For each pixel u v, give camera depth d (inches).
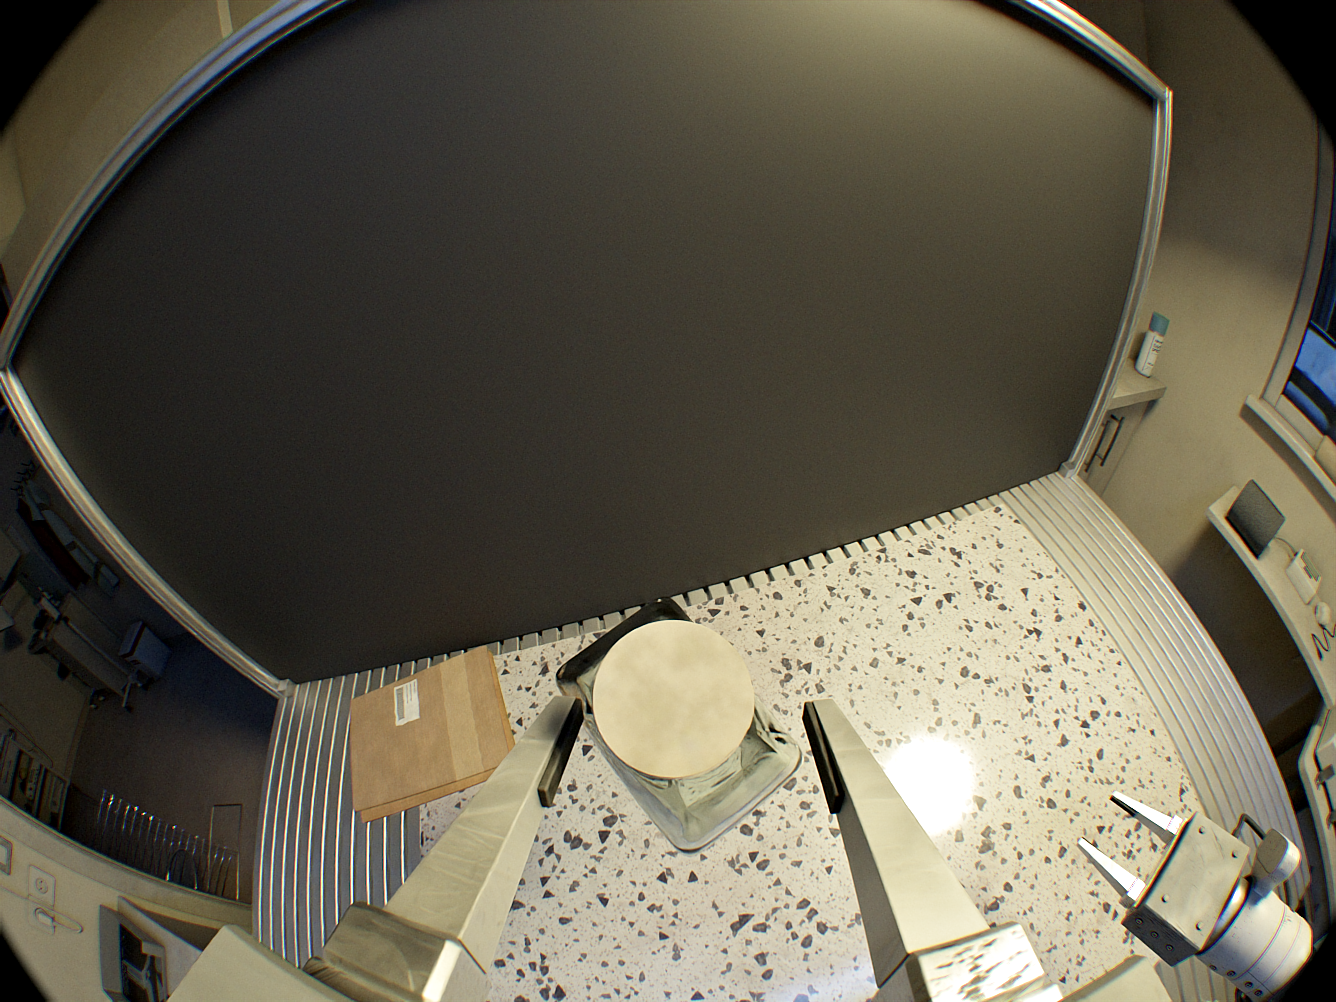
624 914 15.55
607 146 10.90
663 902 15.80
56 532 34.04
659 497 21.94
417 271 12.21
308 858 17.10
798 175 12.47
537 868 17.39
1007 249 15.10
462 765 21.27
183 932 12.09
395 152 9.14
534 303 14.22
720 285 15.19
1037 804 14.54
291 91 6.05
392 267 11.81
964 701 19.50
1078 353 20.46
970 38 7.65
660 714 3.04
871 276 15.74
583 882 16.79
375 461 16.73
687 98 10.08
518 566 23.07
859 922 13.54
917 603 24.21
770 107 10.53
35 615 40.86
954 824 15.43
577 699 4.13
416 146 9.25
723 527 24.45
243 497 15.53
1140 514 36.46
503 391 16.29
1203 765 10.76
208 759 49.82
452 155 9.85
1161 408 29.74
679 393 18.17
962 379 20.49
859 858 2.28
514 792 2.78
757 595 26.76
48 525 32.39
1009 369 20.53
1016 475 27.95
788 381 18.80
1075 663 18.71
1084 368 21.50
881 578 25.94
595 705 3.09
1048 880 11.71
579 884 16.73
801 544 27.12
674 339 16.43
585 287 14.26
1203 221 14.16
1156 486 33.03
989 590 23.60
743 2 7.53
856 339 17.83
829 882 15.19
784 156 11.91
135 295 7.46
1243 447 18.72
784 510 24.60
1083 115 9.08
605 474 20.26
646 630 3.37
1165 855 5.09
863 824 2.37
